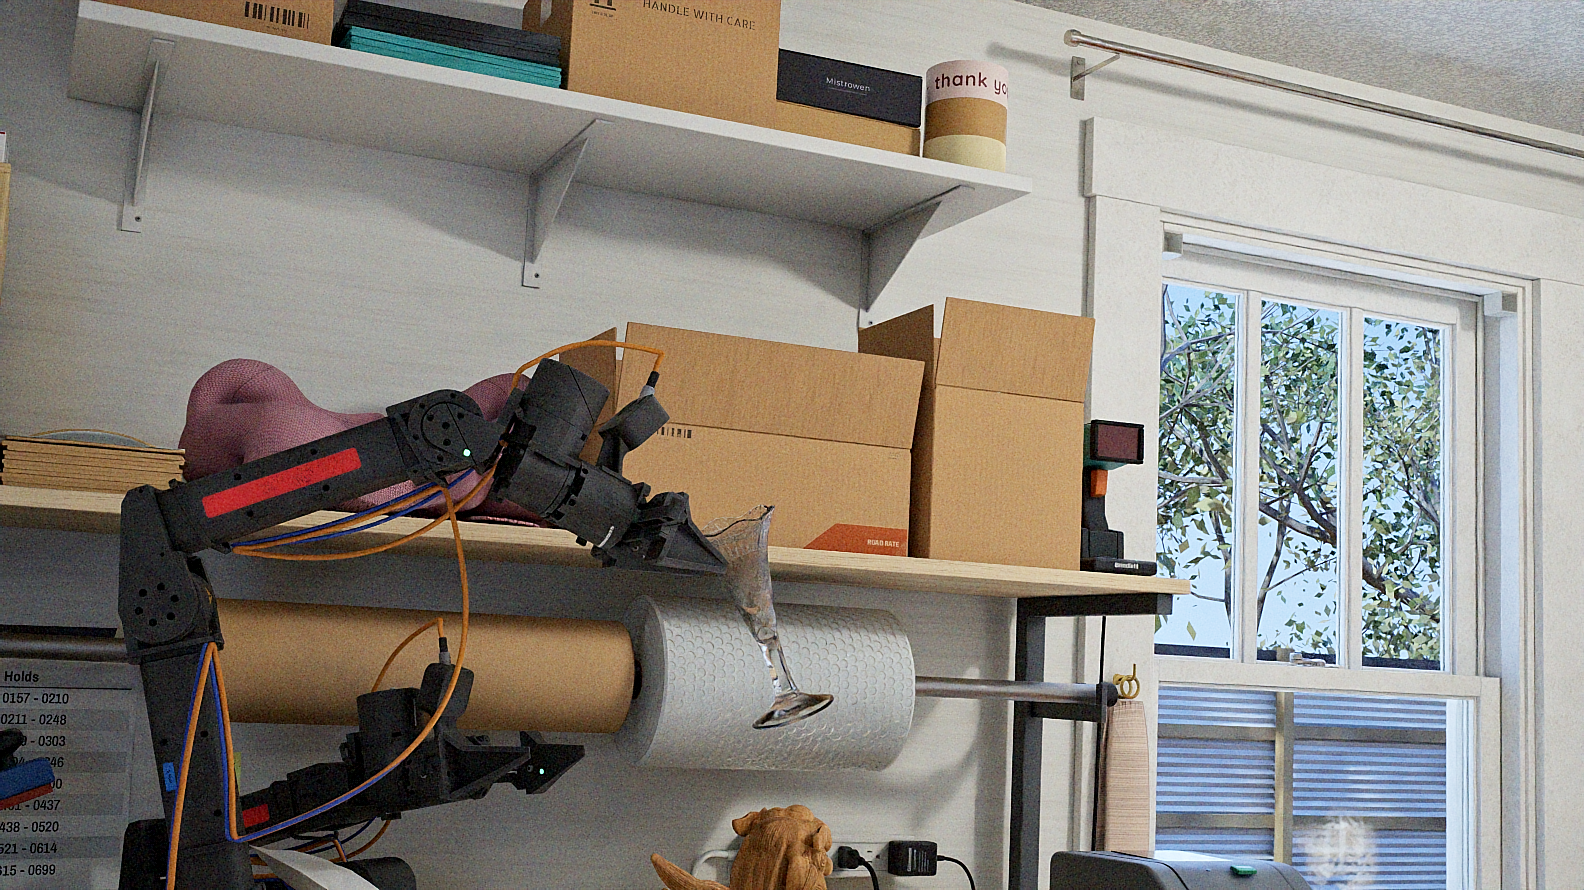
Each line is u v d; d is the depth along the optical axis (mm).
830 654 1948
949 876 2296
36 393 1882
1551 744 2749
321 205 2031
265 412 1718
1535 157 2885
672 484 1833
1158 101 2564
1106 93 2525
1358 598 2768
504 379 1913
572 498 1384
